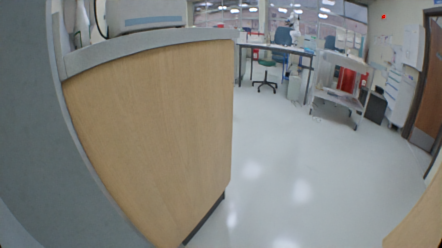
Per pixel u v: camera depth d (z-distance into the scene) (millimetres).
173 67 338
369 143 1118
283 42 4453
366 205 571
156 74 302
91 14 282
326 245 492
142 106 290
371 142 1123
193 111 441
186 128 431
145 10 254
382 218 400
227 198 893
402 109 960
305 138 1373
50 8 52
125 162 273
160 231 412
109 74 209
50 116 76
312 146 1256
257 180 1005
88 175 126
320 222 632
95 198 135
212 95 505
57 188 81
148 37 250
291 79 2076
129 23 234
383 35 1669
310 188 871
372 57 2502
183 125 417
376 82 2277
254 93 2454
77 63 144
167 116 359
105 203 150
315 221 650
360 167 888
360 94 1761
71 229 90
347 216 584
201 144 517
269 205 820
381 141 1081
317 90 1749
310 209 732
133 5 226
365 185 714
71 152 104
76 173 110
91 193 129
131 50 227
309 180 933
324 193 803
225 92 574
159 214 396
